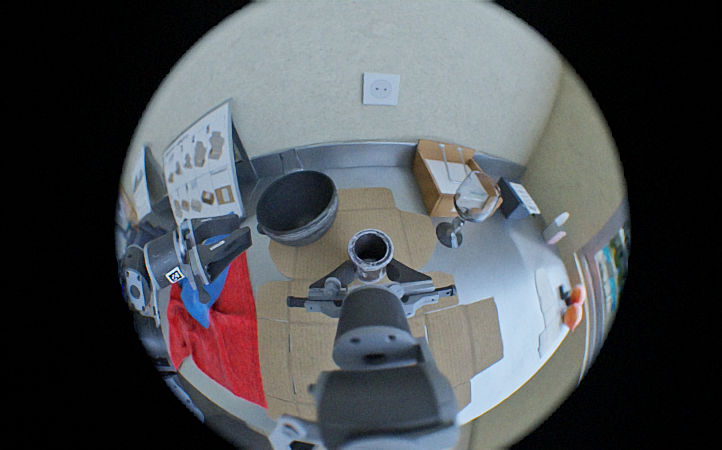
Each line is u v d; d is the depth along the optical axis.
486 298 0.239
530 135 0.330
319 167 0.420
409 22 0.116
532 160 0.409
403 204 0.362
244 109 0.238
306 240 0.226
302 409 0.119
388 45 0.178
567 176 0.240
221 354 0.126
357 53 0.194
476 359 0.174
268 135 0.329
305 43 0.147
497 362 0.162
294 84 0.233
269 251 0.277
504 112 0.289
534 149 0.378
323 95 0.276
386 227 0.321
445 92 0.277
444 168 0.388
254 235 0.297
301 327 0.207
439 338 0.205
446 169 0.356
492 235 0.325
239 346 0.160
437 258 0.289
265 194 0.245
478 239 0.317
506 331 0.197
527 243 0.315
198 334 0.139
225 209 0.302
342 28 0.130
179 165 0.194
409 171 0.437
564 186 0.267
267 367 0.155
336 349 0.077
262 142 0.340
